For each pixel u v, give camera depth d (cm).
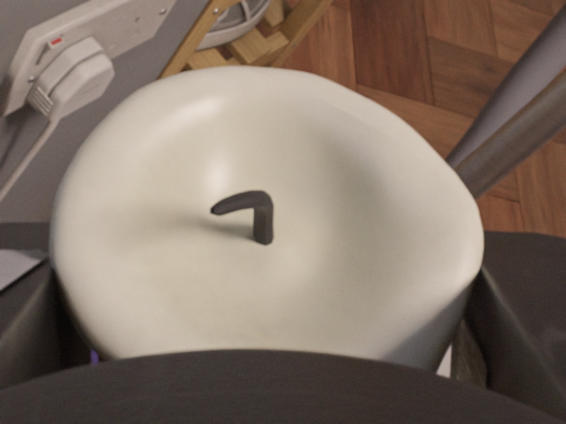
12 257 12.5
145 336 11.9
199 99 13.3
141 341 11.9
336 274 12.9
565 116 69.8
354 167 13.1
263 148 13.5
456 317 12.3
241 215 13.3
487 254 13.2
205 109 13.3
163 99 13.1
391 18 153.9
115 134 12.8
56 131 91.2
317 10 123.3
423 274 12.4
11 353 10.3
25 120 83.4
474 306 13.0
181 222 13.0
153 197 12.8
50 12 69.6
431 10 158.5
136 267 12.3
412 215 12.7
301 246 13.2
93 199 12.4
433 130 147.4
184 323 12.1
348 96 13.5
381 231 12.8
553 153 155.9
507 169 74.6
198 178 13.3
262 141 13.5
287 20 126.3
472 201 12.8
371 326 12.2
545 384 9.5
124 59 88.2
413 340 12.0
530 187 150.6
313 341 12.2
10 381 10.3
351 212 13.1
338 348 12.1
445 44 156.4
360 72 146.3
